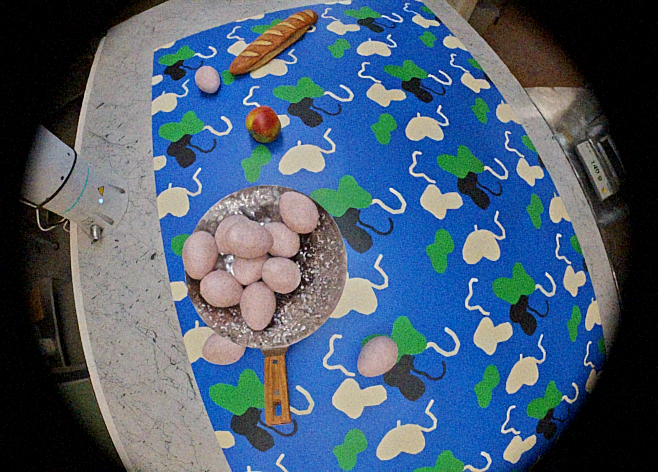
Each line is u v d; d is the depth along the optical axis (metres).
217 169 0.527
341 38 0.640
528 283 0.487
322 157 0.540
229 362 0.397
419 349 0.452
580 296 0.482
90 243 0.479
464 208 0.523
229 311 0.433
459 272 0.489
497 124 0.586
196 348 0.440
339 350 0.449
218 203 0.454
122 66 0.615
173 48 0.627
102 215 0.453
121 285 0.461
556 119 0.659
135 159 0.531
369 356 0.397
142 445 0.381
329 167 0.534
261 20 0.658
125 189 0.501
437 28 0.679
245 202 0.471
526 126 0.594
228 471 0.382
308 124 0.559
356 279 0.481
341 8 0.683
